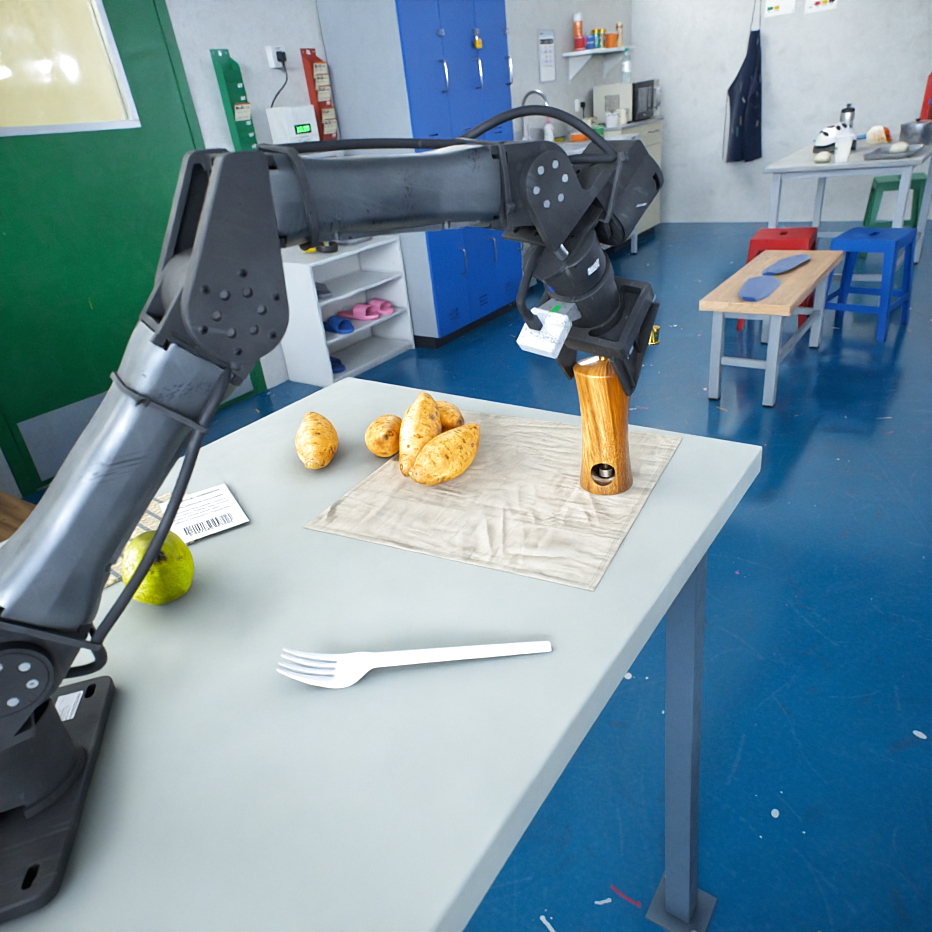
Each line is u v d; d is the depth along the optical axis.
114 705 0.598
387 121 3.671
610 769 1.521
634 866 1.339
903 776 1.462
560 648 0.604
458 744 0.526
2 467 2.836
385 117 3.668
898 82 5.524
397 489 0.874
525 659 0.596
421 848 0.459
